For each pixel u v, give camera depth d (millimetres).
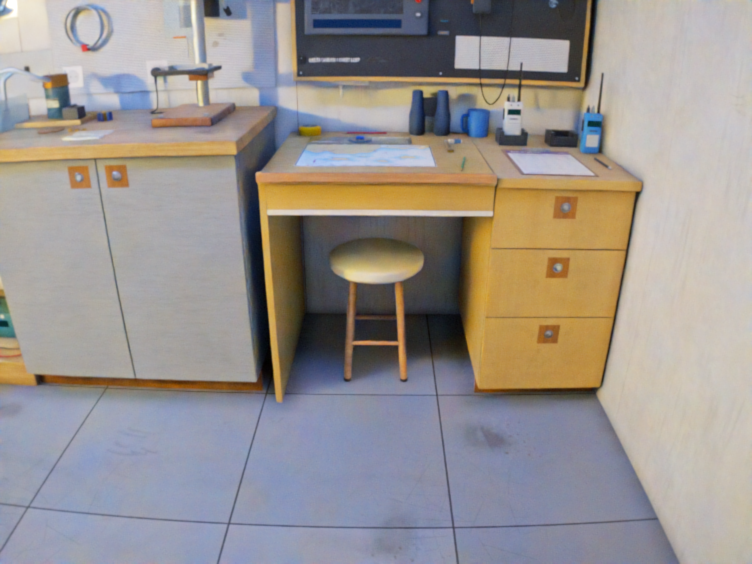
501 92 2040
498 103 2186
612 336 1877
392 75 2038
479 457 1729
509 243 1734
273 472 1662
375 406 1957
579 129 2203
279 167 1717
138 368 1916
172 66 1854
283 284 1987
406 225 2387
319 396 2004
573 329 1854
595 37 1991
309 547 1418
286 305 2051
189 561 1360
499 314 1831
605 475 1646
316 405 1957
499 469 1680
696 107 1322
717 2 1190
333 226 2389
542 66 2020
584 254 1748
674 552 1375
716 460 1218
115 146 1589
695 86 1321
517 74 2034
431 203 1683
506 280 1783
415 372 2143
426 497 1581
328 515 1517
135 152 1597
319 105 2190
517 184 1639
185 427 1834
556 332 1858
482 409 1943
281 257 1943
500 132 2004
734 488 1137
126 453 1708
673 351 1452
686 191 1387
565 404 1964
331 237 2408
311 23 1944
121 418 1861
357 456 1732
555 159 1838
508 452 1748
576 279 1782
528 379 1931
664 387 1496
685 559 1315
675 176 1443
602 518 1496
